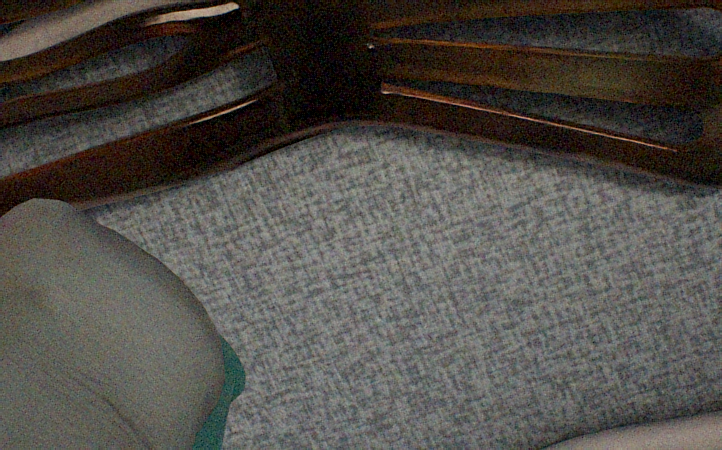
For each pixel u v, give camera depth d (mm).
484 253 246
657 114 238
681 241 244
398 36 237
